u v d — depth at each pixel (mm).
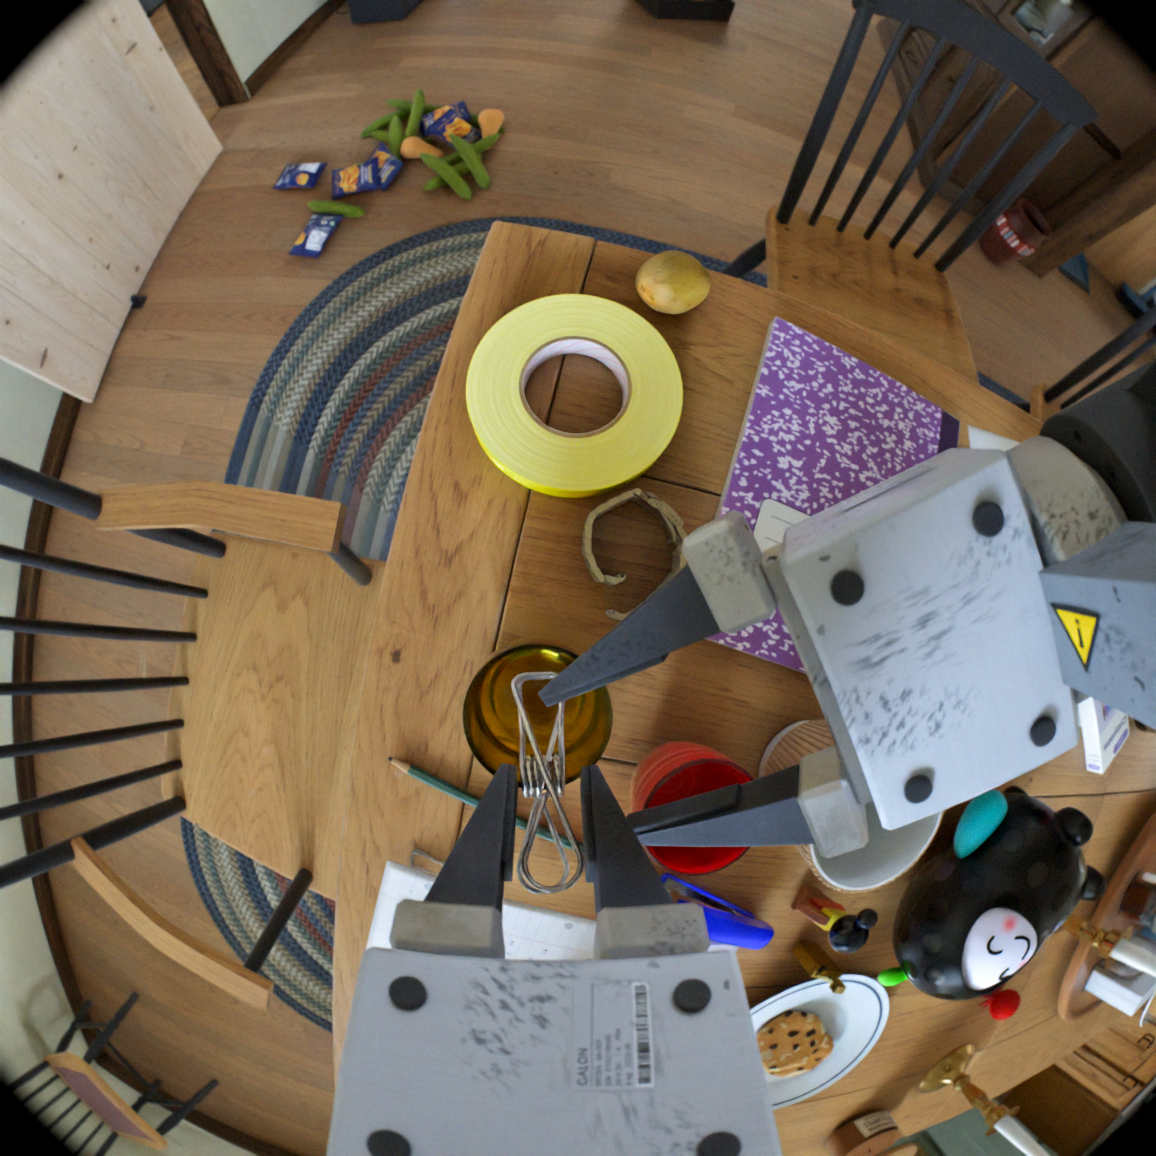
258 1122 955
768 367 376
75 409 1013
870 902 380
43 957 788
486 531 366
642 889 102
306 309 1099
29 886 839
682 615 112
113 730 481
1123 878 368
